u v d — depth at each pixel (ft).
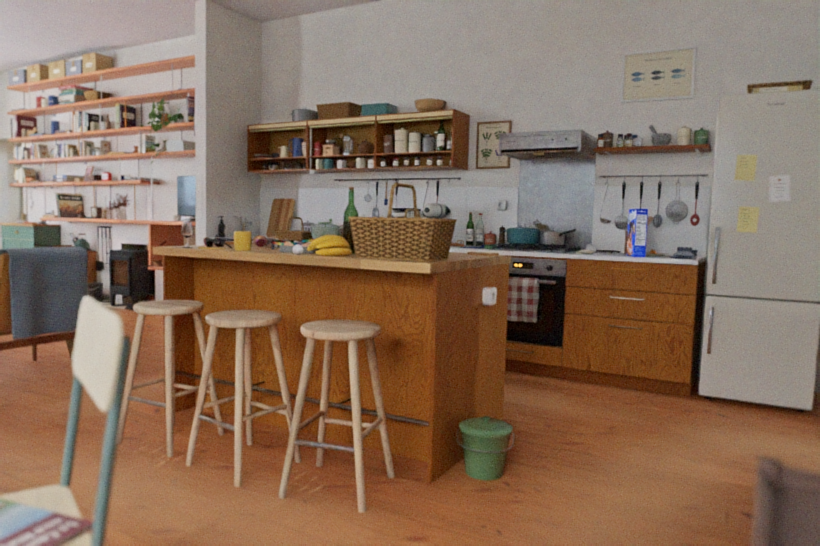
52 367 13.783
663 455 9.349
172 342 8.977
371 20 18.095
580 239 15.518
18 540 3.608
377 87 18.148
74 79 24.100
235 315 8.467
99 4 18.669
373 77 18.192
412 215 16.917
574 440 9.929
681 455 9.363
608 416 11.228
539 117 15.840
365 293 9.204
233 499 7.550
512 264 14.009
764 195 11.517
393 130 17.910
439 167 16.398
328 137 19.097
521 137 14.492
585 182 15.362
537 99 15.833
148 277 23.046
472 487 8.070
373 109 17.312
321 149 18.451
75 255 12.410
